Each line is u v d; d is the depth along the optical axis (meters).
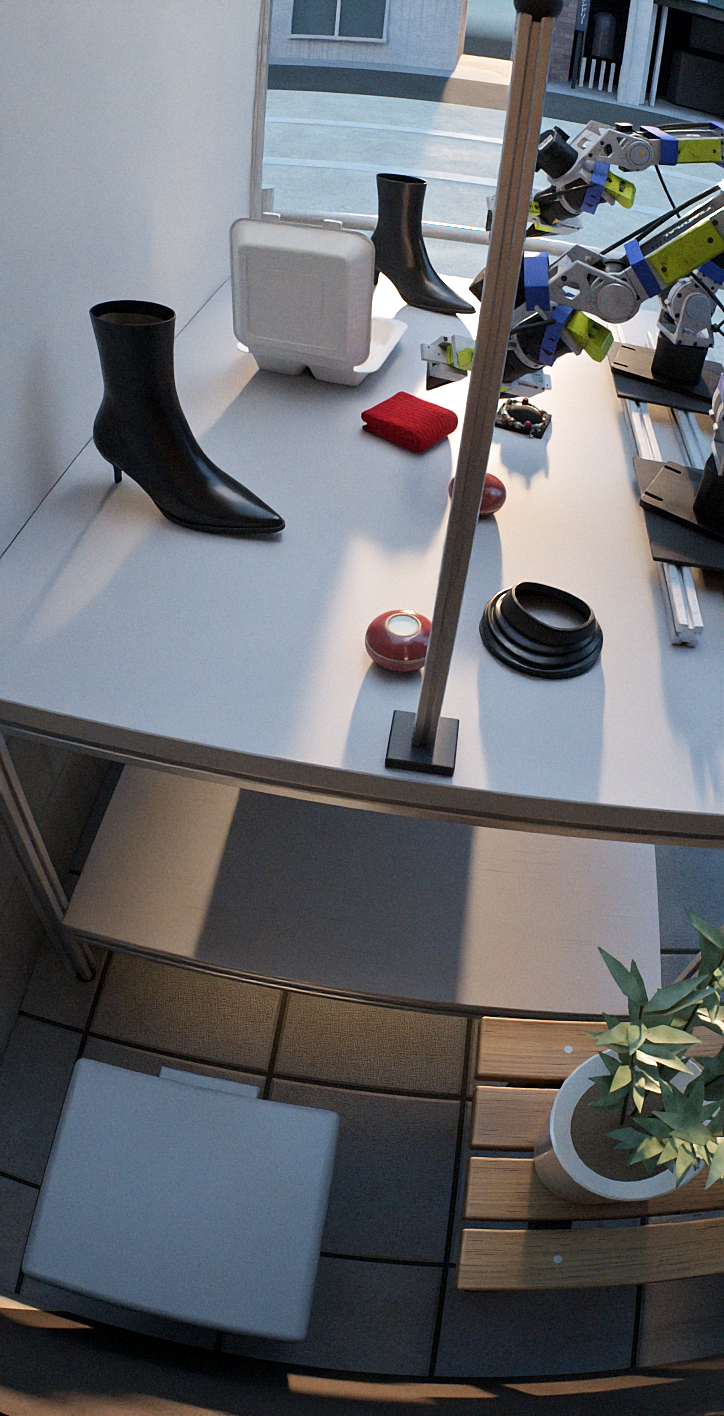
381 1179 0.988
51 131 0.802
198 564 0.925
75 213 0.919
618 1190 0.555
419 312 1.558
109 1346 0.513
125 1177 0.584
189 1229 0.551
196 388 1.249
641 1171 0.577
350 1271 0.856
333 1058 1.152
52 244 0.882
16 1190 0.879
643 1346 0.726
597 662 0.853
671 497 1.031
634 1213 0.632
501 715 0.787
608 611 0.919
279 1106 0.670
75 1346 0.448
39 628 0.822
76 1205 0.549
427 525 1.017
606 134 1.050
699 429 1.227
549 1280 0.573
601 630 0.877
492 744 0.758
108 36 0.857
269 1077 1.115
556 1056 0.794
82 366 1.043
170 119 1.136
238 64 1.377
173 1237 0.541
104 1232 0.532
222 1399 0.367
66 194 0.882
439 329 1.499
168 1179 0.590
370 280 1.121
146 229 1.158
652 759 0.754
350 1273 0.853
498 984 1.056
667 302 1.245
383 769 0.727
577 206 1.150
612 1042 0.467
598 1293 0.817
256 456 1.108
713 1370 0.522
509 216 0.461
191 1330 0.741
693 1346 0.711
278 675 0.805
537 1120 0.731
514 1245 0.609
